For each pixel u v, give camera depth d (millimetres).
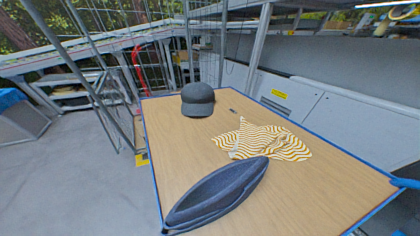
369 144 624
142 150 1240
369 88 607
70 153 1418
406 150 532
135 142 1326
